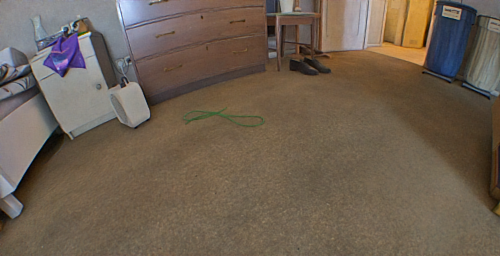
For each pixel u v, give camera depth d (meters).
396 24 3.605
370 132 0.719
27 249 0.261
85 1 0.660
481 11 1.041
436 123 0.781
